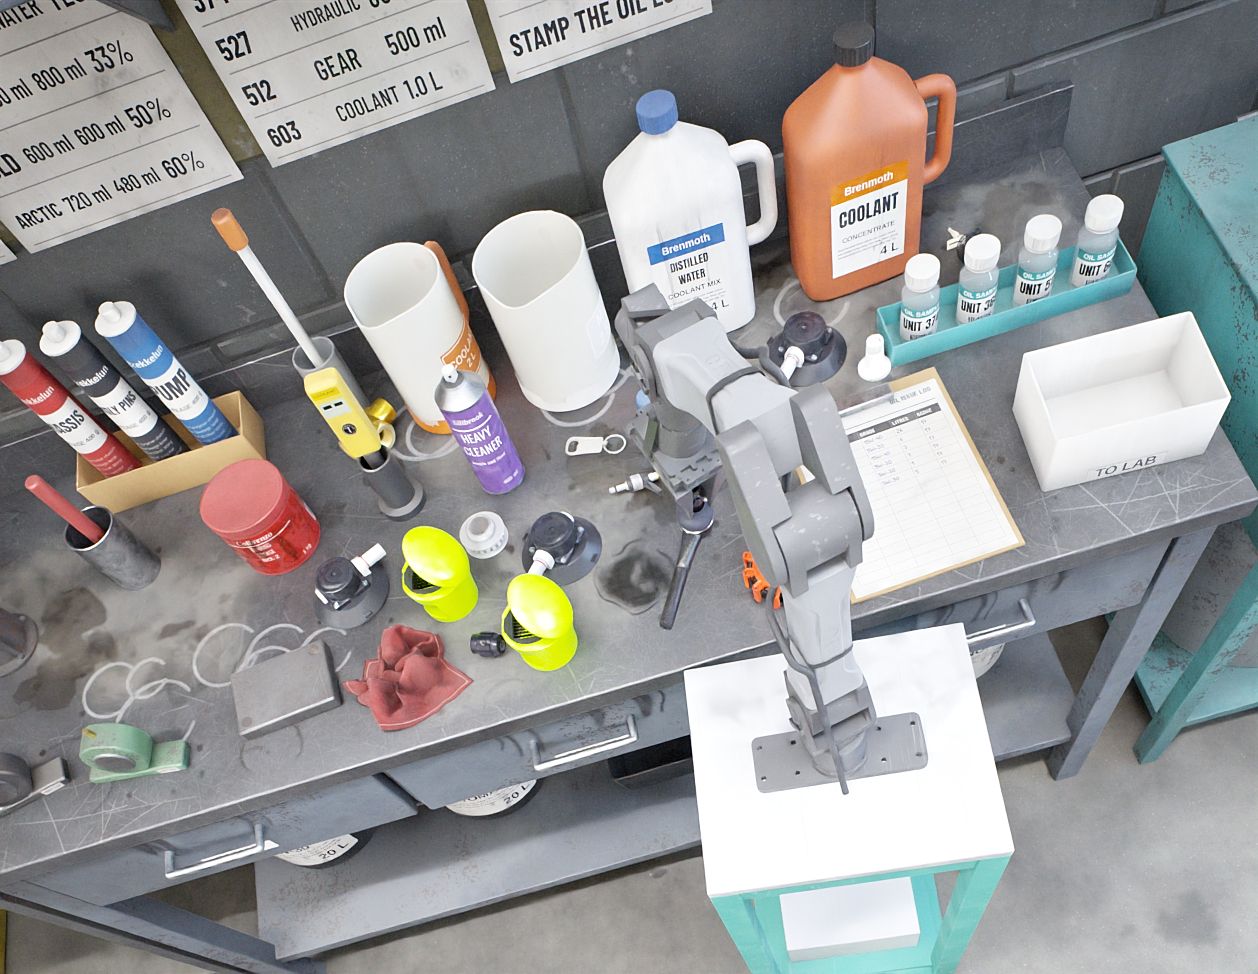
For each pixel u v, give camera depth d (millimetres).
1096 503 1153
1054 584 1211
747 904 1162
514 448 1278
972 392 1236
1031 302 1224
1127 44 1276
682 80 1190
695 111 1227
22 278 1222
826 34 1180
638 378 866
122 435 1401
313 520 1325
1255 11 1275
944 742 1074
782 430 716
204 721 1269
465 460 1342
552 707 1188
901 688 1104
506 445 1250
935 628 1122
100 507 1292
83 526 1268
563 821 1910
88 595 1379
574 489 1293
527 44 1110
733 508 1239
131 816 1239
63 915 1610
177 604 1344
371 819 1375
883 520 1189
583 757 1262
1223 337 1270
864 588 1162
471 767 1300
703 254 1213
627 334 916
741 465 691
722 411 725
